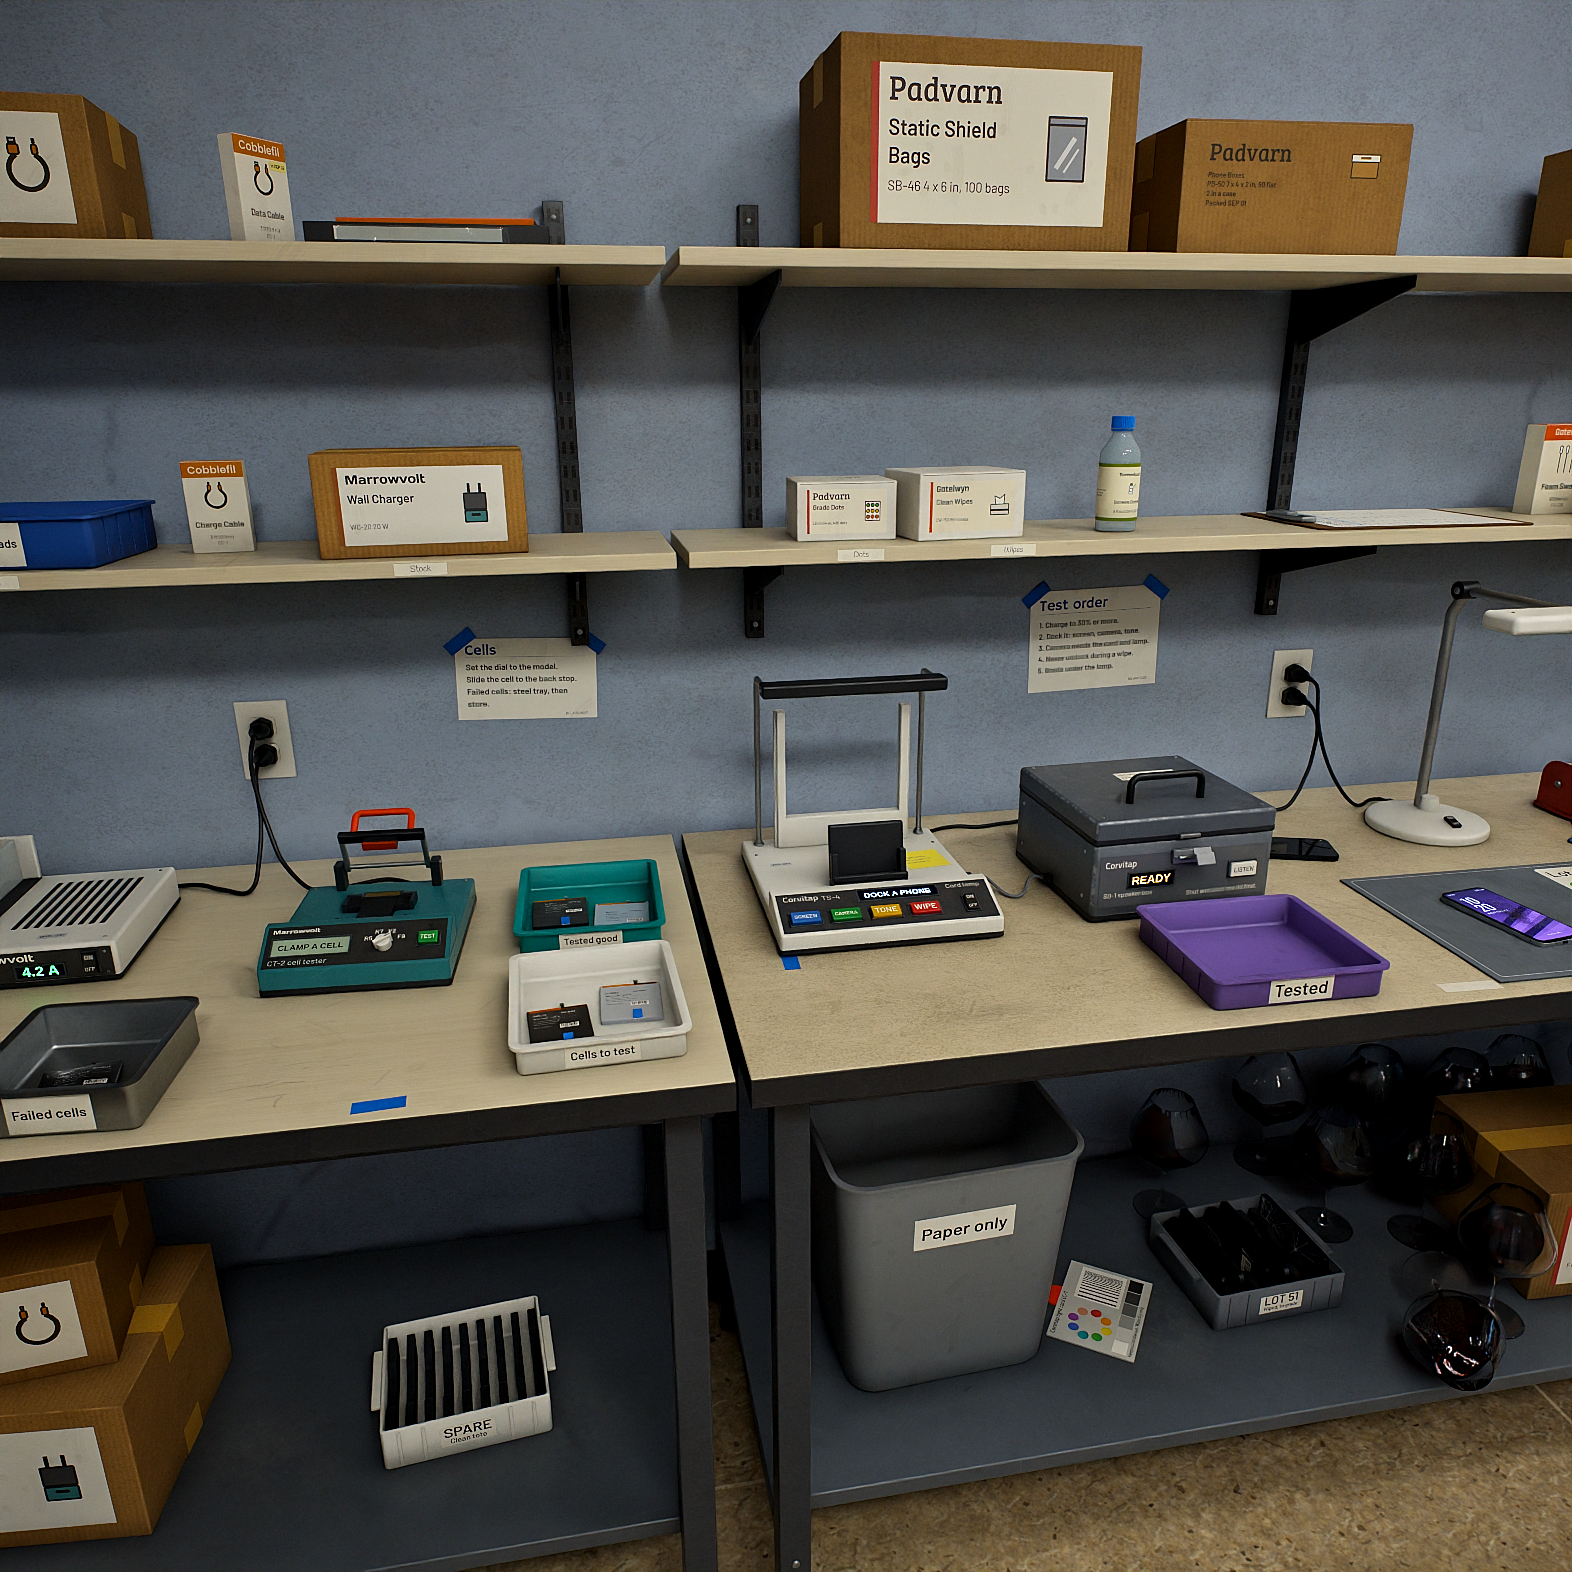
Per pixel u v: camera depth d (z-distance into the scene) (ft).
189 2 4.571
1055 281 5.086
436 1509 4.769
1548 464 5.711
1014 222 4.537
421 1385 5.353
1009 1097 5.791
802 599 5.738
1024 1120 5.671
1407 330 5.877
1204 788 4.999
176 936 4.831
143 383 4.941
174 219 4.782
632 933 4.657
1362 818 6.046
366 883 5.293
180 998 3.991
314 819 5.635
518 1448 5.043
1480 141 5.652
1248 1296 5.612
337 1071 3.850
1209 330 5.695
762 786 5.998
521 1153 6.397
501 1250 6.215
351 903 4.779
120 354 4.893
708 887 5.267
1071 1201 6.554
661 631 5.660
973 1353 5.349
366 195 4.879
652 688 5.738
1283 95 5.421
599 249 4.272
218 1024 4.147
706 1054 3.930
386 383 5.109
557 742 5.735
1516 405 6.109
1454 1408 6.114
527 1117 3.673
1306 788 6.592
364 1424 5.168
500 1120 3.659
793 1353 4.362
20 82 4.551
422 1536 4.656
